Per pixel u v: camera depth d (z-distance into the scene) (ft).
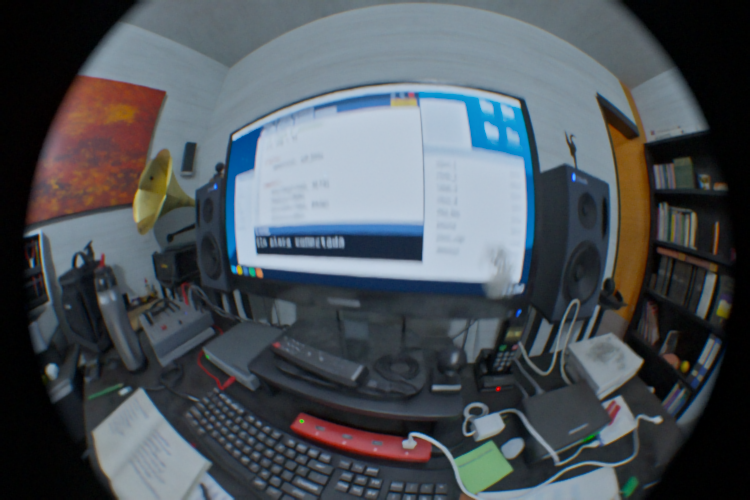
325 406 0.900
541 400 0.586
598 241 0.802
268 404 0.813
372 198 0.784
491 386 0.892
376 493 0.333
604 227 0.765
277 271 0.962
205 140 2.601
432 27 1.274
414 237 0.787
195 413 0.446
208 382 0.781
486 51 1.265
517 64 1.193
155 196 1.420
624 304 0.845
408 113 0.662
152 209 1.392
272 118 0.771
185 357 0.892
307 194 0.834
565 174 0.817
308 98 0.702
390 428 0.764
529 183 0.621
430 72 1.658
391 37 1.506
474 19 0.946
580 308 0.957
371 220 0.806
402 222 0.783
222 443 0.372
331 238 0.858
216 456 0.285
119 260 0.938
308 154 0.789
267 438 0.535
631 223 1.516
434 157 0.695
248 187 0.893
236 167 0.884
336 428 0.689
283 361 0.866
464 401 0.896
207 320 1.298
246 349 1.126
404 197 0.759
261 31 1.209
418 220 0.769
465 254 0.759
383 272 0.846
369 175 0.764
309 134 0.763
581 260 0.937
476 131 0.622
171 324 0.938
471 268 0.766
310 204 0.842
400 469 0.471
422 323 2.502
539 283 1.337
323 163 0.787
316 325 1.272
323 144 0.765
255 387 0.883
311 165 0.799
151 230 1.739
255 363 0.841
